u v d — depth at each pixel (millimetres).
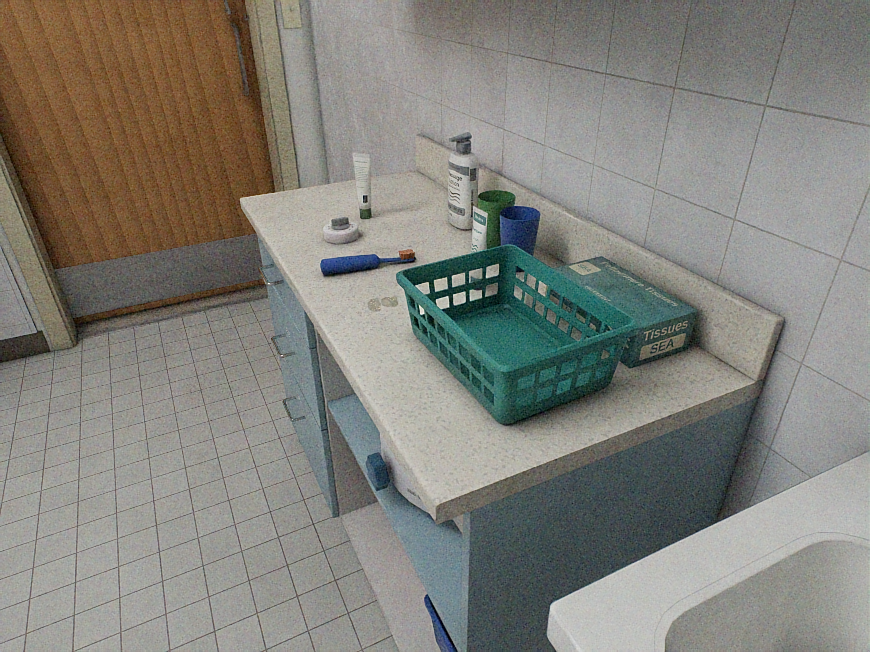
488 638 856
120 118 2372
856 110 669
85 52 2230
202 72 2420
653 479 851
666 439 816
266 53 2323
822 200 724
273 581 1555
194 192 2618
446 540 1049
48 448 2002
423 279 945
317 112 2520
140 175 2496
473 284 994
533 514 760
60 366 2406
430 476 704
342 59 2124
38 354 2483
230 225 2752
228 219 2735
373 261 1168
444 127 1549
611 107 998
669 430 809
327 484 1544
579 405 810
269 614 1478
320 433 1450
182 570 1590
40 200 2386
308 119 2517
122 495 1818
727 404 843
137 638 1436
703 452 878
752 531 631
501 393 738
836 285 733
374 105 1953
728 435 886
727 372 869
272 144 2538
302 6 2314
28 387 2292
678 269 931
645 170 963
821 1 676
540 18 1107
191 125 2491
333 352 962
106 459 1951
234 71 2468
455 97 1460
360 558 1470
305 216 1431
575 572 878
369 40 1861
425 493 690
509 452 736
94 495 1821
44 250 2407
